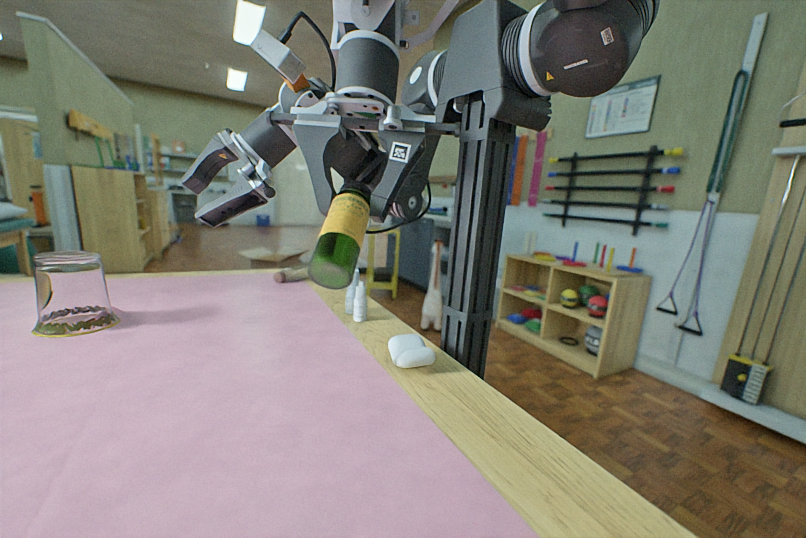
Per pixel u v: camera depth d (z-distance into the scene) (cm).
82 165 322.2
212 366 39.7
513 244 311.8
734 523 112.8
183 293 65.0
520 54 41.5
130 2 405.0
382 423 32.0
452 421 33.3
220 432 29.2
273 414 32.1
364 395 36.3
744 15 171.3
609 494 26.0
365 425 31.5
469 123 53.1
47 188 307.5
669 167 202.6
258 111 857.7
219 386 35.9
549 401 176.4
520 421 34.1
